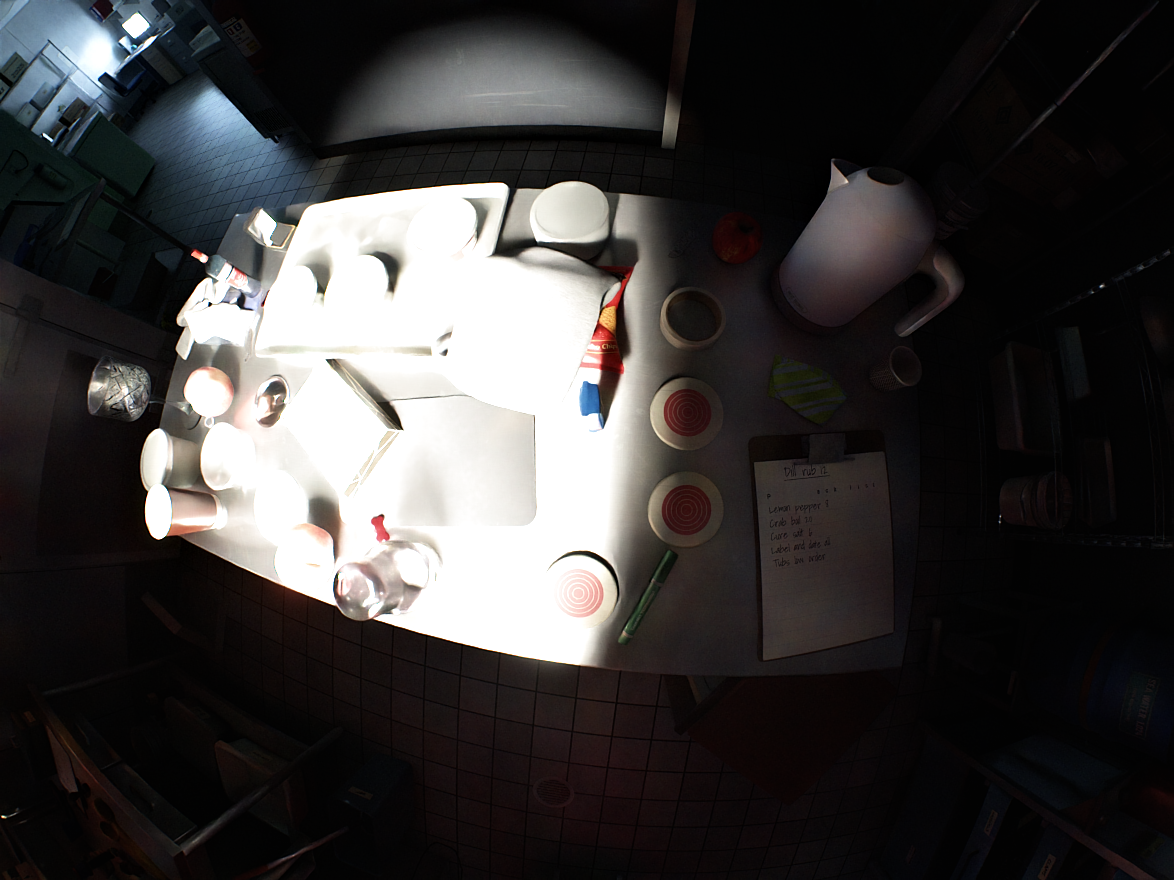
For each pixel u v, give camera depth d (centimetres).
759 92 178.9
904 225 30.6
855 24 210.0
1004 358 118.1
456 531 46.7
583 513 47.4
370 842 83.9
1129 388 78.9
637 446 49.1
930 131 118.1
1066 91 50.3
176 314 150.1
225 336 49.8
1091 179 75.9
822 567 45.6
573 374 46.7
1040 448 116.4
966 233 140.2
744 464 48.8
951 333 148.8
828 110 178.0
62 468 63.0
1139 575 64.8
